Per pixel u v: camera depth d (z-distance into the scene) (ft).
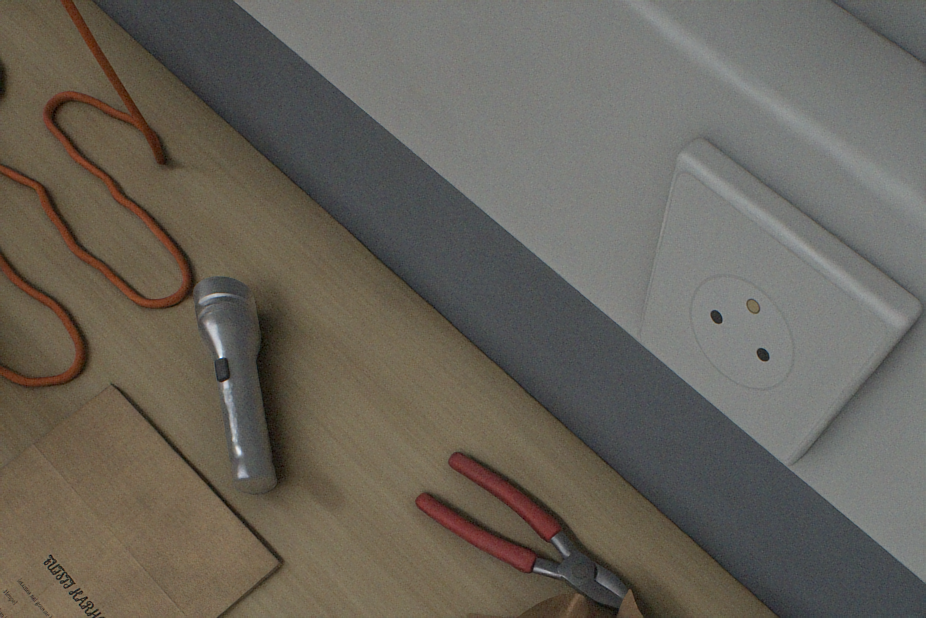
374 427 1.641
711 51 0.560
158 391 1.670
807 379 0.690
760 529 1.304
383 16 0.836
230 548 1.551
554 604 1.372
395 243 1.623
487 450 1.624
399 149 1.290
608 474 1.606
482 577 1.545
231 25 1.441
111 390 1.654
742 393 0.786
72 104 1.896
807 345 0.657
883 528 0.827
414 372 1.678
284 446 1.630
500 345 1.594
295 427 1.643
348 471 1.613
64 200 1.815
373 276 1.748
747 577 1.500
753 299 0.665
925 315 0.579
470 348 1.693
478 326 1.610
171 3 1.591
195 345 1.701
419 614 1.525
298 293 1.737
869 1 0.559
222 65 1.629
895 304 0.566
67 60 1.936
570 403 1.536
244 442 1.521
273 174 1.831
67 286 1.748
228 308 1.565
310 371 1.680
